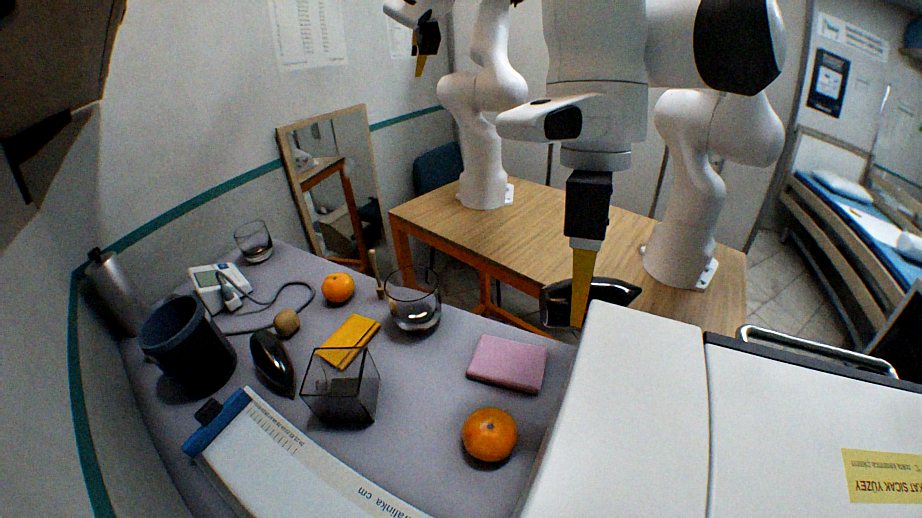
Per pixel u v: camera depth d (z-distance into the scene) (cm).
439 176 155.8
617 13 16.2
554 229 78.1
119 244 48.0
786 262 183.3
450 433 35.3
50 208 30.7
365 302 56.8
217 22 53.7
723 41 14.1
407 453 33.1
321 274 64.9
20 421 6.5
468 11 132.3
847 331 112.6
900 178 110.8
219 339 40.4
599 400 15.8
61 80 15.3
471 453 30.5
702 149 44.3
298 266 67.9
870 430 7.9
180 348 32.8
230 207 74.7
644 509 10.4
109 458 15.8
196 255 67.9
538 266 65.3
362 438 34.7
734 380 15.0
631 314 21.2
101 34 13.2
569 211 21.8
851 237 102.4
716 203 45.6
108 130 39.7
